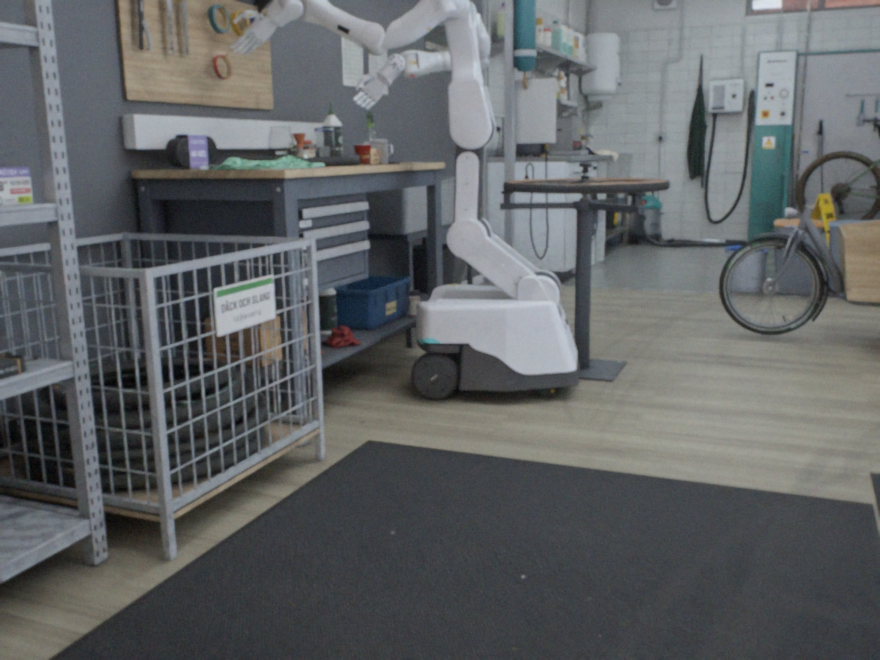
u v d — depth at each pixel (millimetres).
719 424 2963
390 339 4381
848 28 7795
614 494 2358
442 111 5298
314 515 2249
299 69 3762
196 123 3060
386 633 1693
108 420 2129
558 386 3237
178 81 3014
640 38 8494
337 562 1990
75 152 2625
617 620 1728
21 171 1781
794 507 2257
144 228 2860
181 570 1970
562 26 7069
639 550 2028
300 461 2665
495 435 2882
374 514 2250
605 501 2312
